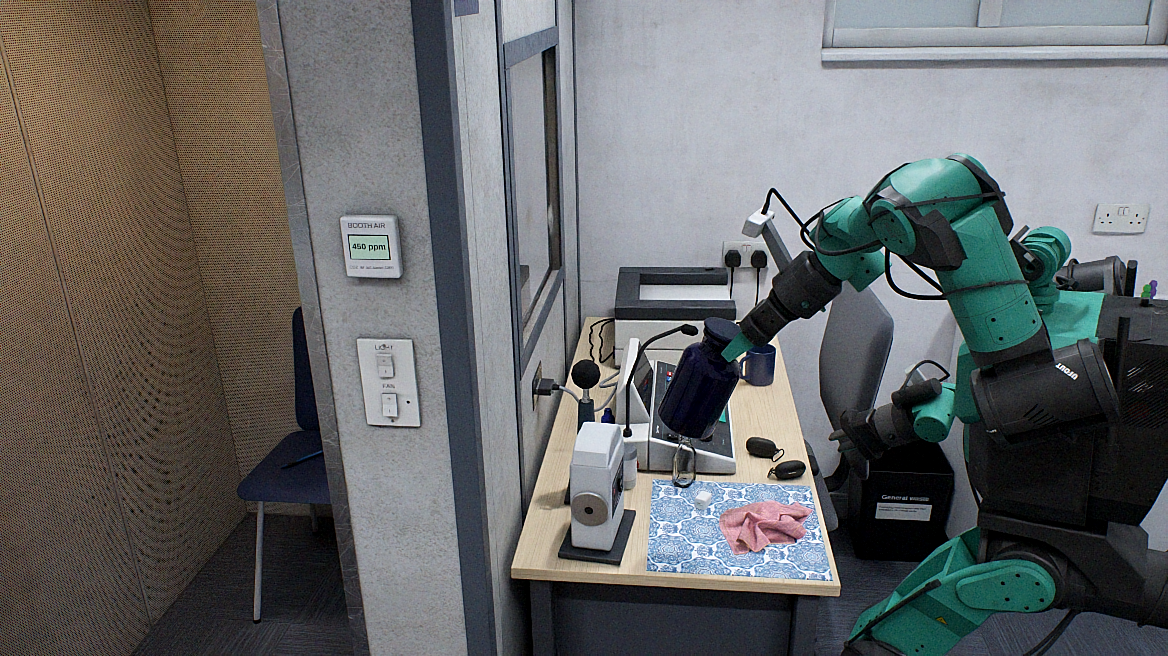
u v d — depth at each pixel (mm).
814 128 2526
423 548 1441
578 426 1740
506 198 1540
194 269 2695
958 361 1260
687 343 2360
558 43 2119
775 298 1371
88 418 2226
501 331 1542
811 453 2520
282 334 2788
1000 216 1022
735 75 2493
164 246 2535
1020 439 1124
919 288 2673
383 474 1394
